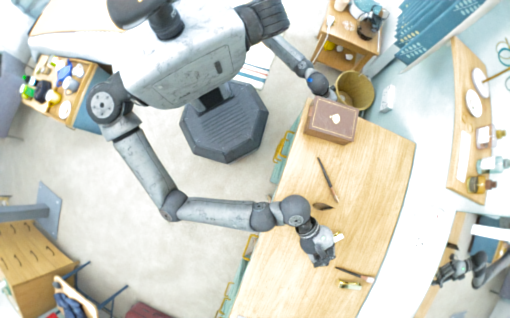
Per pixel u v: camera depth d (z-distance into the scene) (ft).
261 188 4.727
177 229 4.655
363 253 2.174
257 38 1.583
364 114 4.460
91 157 4.830
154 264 4.575
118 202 4.719
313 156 2.281
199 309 4.462
